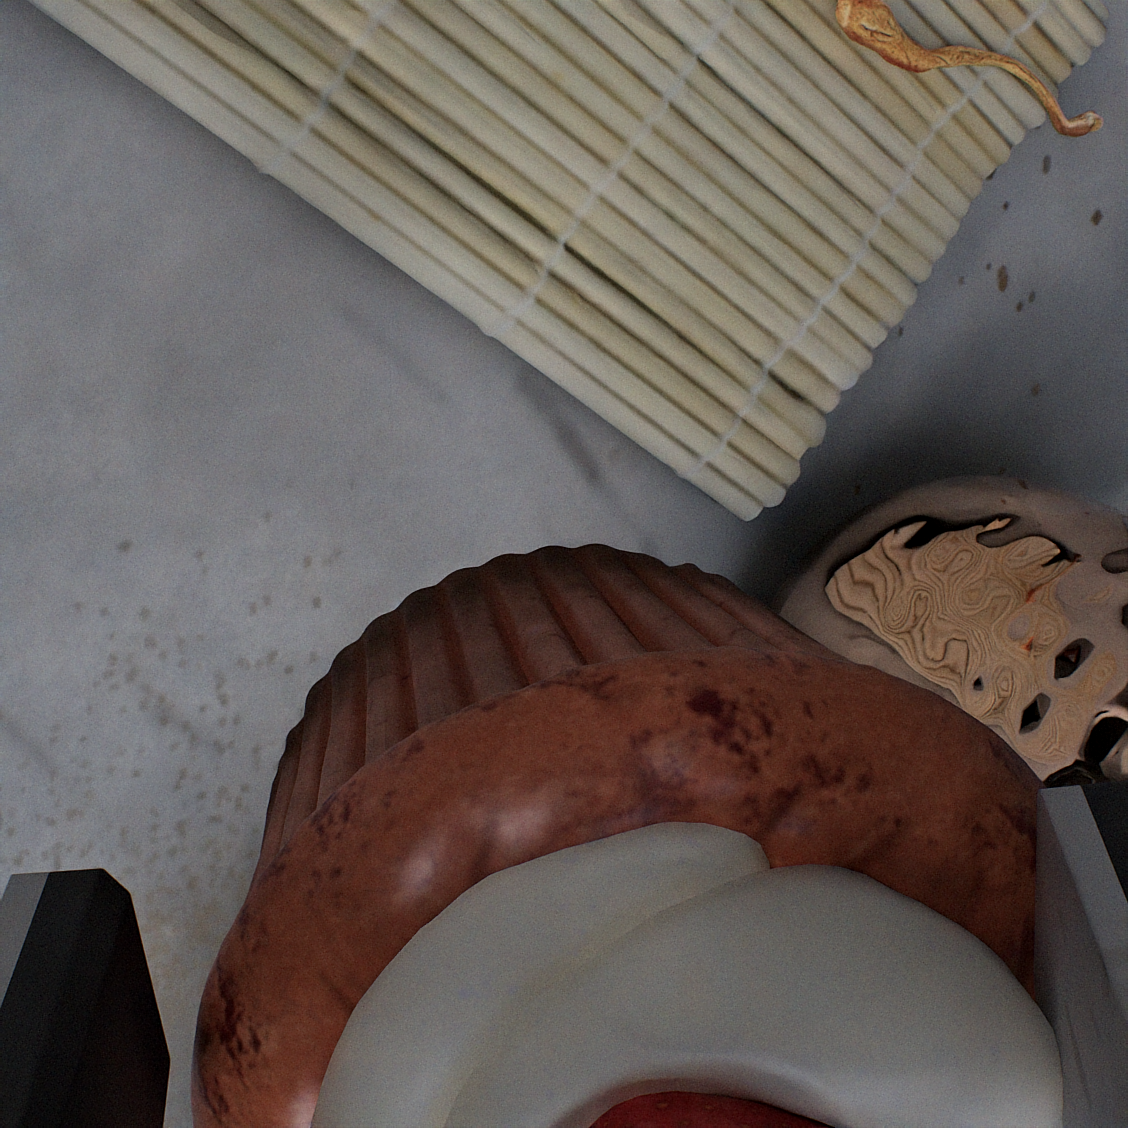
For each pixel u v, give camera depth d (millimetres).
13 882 180
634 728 177
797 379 418
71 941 171
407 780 177
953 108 413
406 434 386
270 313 363
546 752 176
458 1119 172
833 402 425
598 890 171
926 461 460
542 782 175
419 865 174
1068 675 379
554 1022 168
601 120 374
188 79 329
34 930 173
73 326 344
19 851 373
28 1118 152
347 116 348
